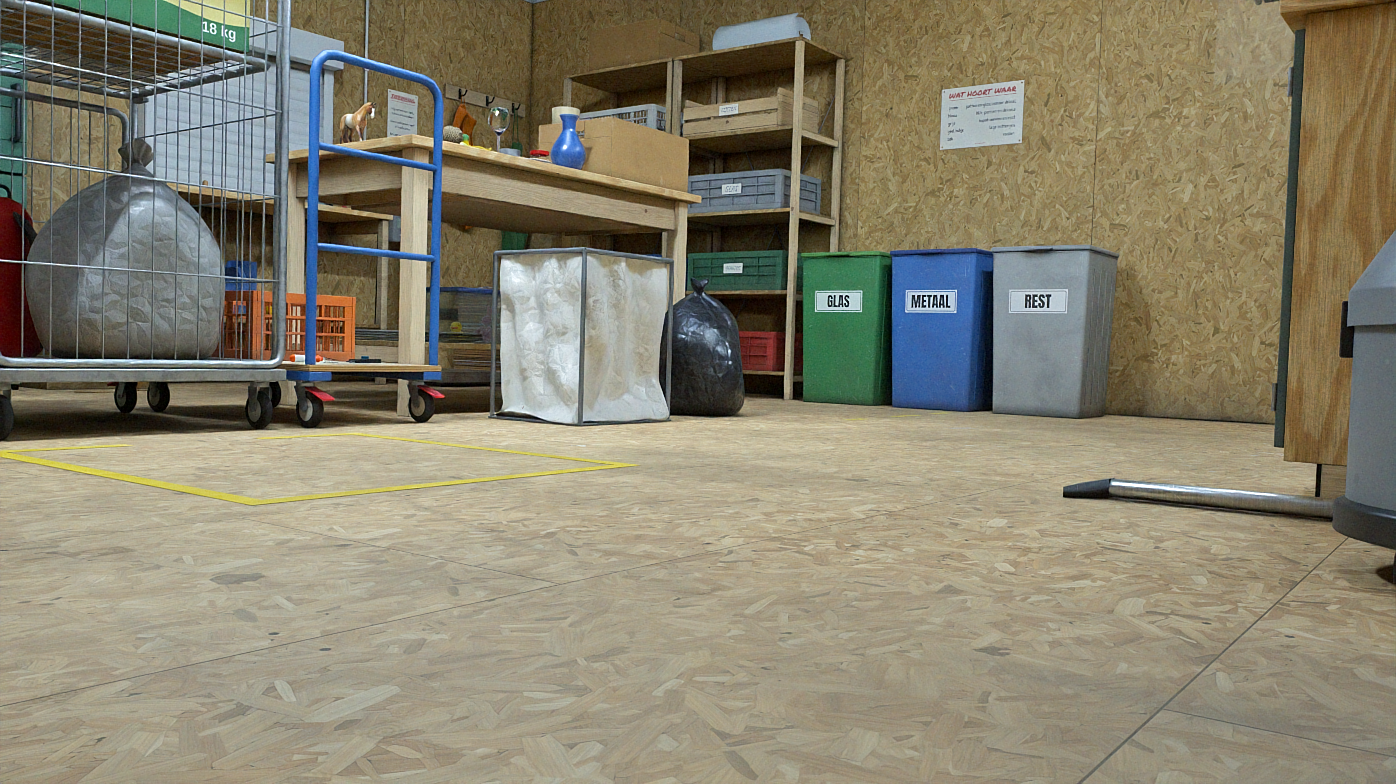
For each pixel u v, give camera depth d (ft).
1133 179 16.438
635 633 3.154
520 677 2.706
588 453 8.316
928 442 10.366
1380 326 4.180
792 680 2.751
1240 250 15.592
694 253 19.453
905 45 18.591
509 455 7.990
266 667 2.723
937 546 4.743
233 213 18.513
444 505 5.479
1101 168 16.711
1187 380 16.031
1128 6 16.446
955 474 7.644
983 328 16.454
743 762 2.195
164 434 8.785
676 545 4.573
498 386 20.221
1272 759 2.303
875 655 3.002
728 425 11.824
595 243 22.762
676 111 19.593
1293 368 6.414
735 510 5.616
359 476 6.517
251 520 4.862
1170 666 2.984
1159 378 16.259
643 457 8.145
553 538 4.648
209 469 6.628
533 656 2.890
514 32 23.347
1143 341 16.386
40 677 2.591
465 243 22.558
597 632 3.152
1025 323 15.670
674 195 14.758
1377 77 6.148
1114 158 16.596
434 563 4.052
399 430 9.866
